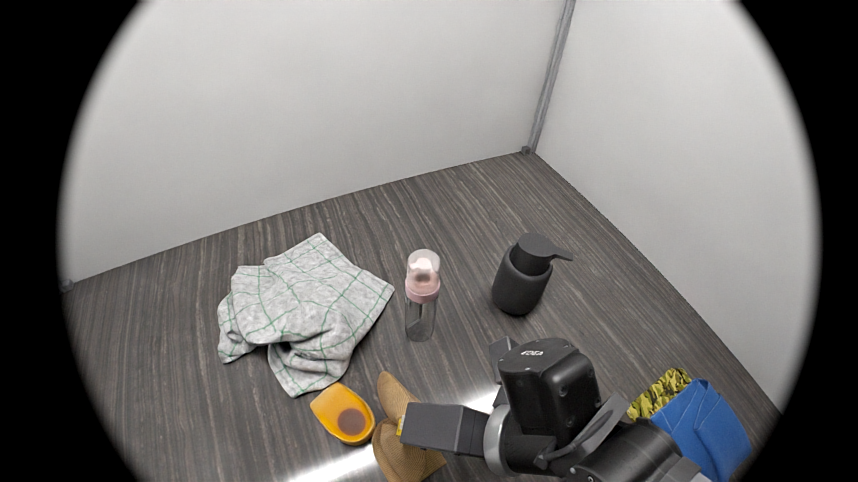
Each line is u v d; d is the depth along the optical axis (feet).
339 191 2.431
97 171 1.403
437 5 1.793
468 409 0.841
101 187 1.468
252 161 1.926
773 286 1.465
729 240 1.674
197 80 1.442
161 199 1.740
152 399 1.335
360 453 1.347
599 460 0.555
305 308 1.505
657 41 1.693
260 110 1.742
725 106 1.473
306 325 1.475
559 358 0.723
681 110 1.726
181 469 1.154
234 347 1.553
